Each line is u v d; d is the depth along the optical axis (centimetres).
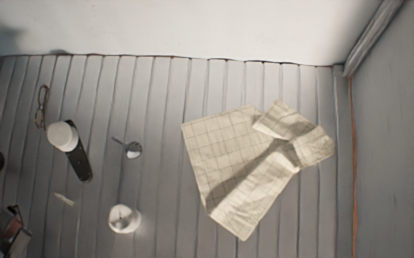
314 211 102.9
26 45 111.0
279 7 89.1
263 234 101.2
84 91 113.3
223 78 114.3
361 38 96.0
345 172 106.0
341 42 101.8
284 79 114.2
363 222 97.0
